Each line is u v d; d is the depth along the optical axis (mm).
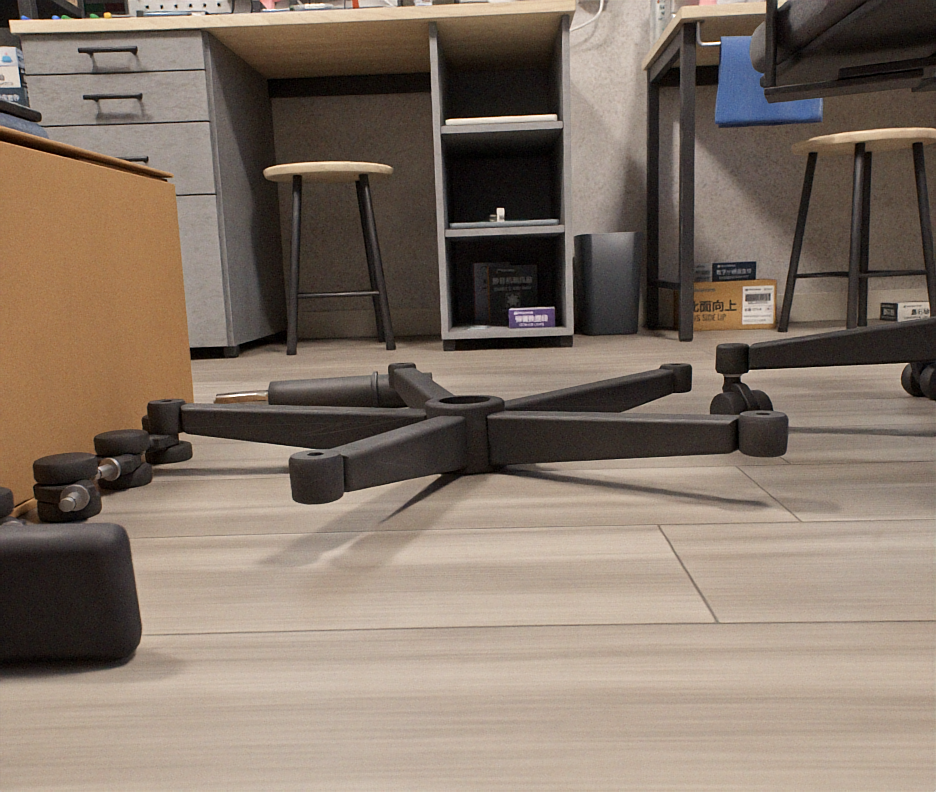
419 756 380
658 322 2606
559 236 2264
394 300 2680
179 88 2039
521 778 362
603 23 2541
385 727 405
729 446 726
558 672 452
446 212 2201
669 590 557
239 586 592
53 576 464
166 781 370
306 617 535
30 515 791
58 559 461
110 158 994
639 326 2654
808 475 830
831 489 779
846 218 2598
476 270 2542
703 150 2583
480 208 2606
